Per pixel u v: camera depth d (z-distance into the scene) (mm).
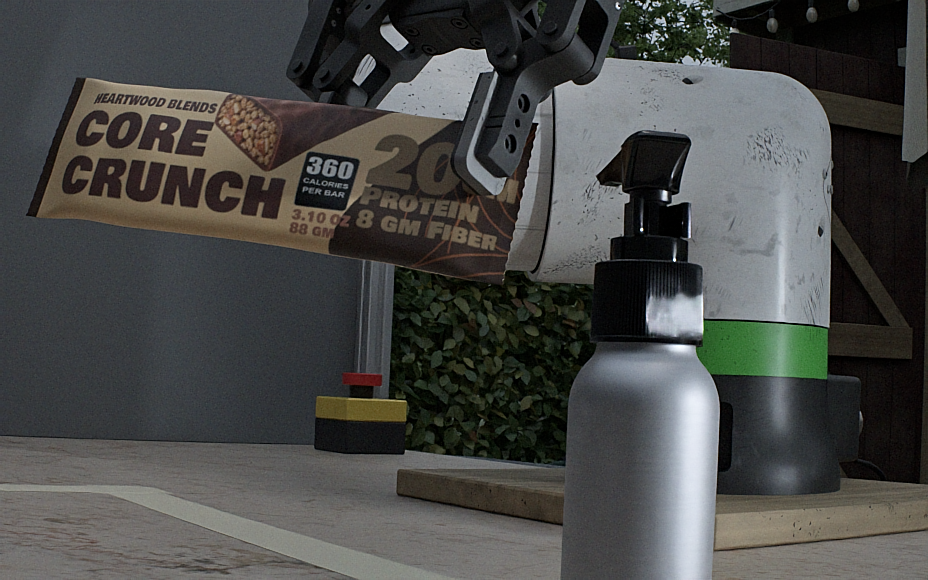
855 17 4514
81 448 1039
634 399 272
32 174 1163
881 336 4049
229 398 1272
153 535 510
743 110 683
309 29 483
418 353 4520
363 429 1196
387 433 1211
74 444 1087
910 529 621
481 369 4034
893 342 4066
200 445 1197
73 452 982
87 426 1186
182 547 481
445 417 4203
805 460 666
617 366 278
